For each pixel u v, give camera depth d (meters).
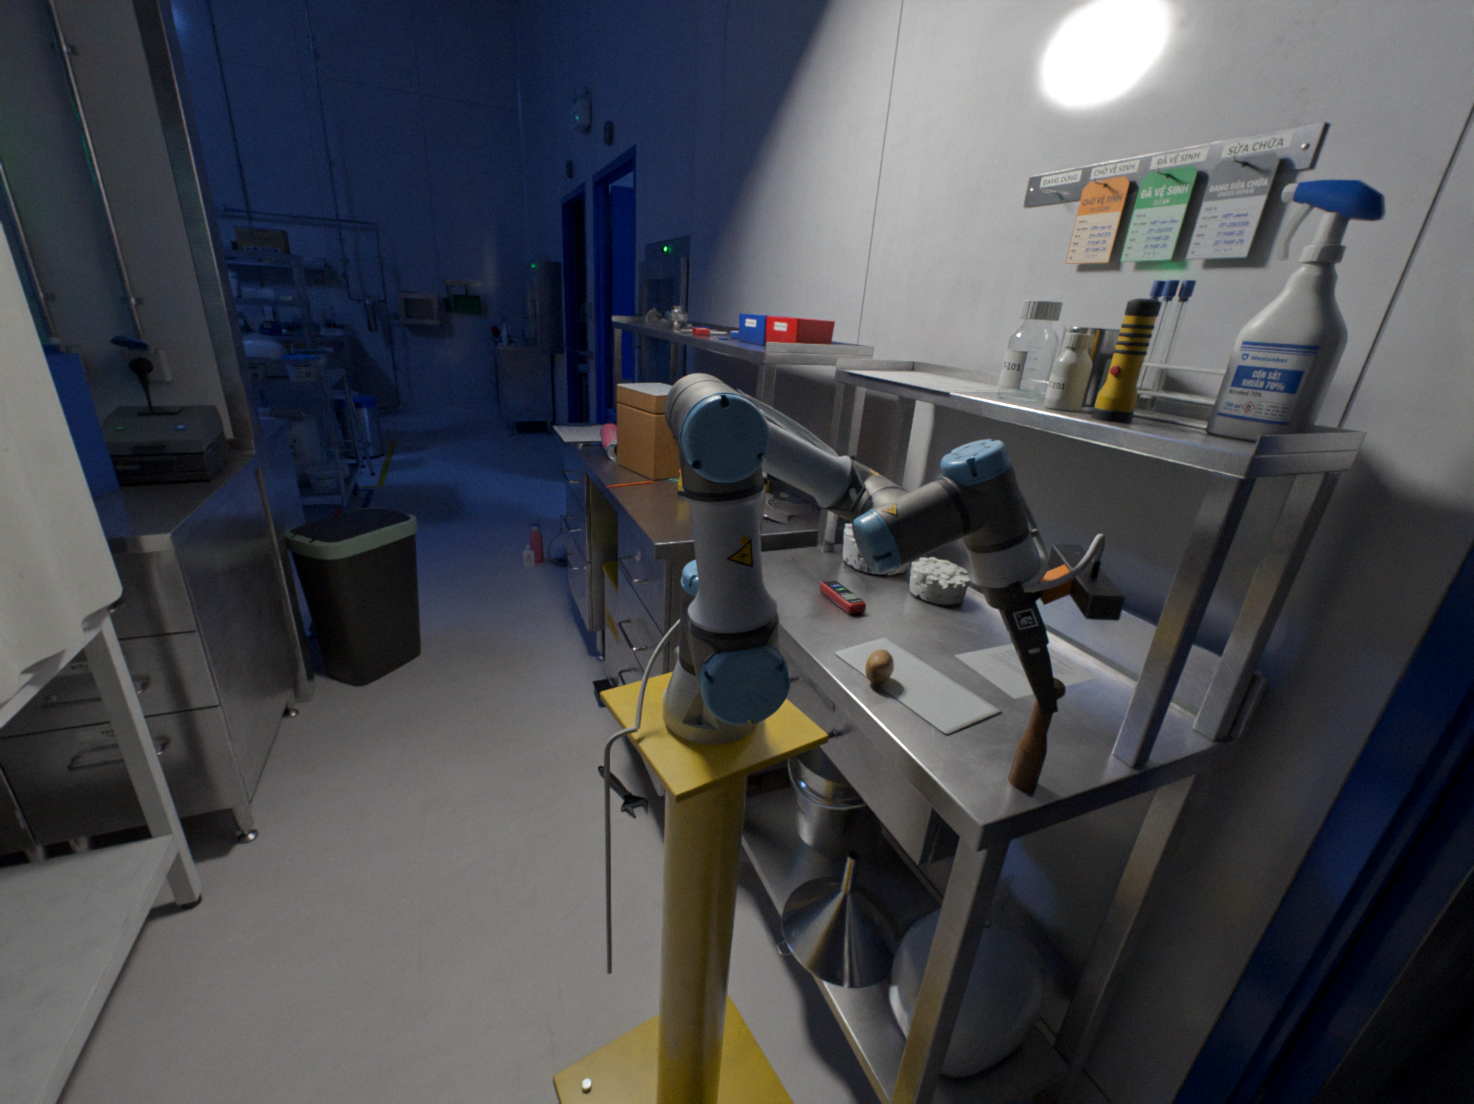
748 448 0.522
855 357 1.434
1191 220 0.885
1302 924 0.837
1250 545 0.854
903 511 0.595
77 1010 1.059
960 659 1.008
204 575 1.463
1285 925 0.855
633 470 1.976
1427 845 0.798
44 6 1.435
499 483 4.902
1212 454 0.664
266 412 3.747
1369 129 0.709
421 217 6.802
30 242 1.562
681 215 2.710
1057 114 1.057
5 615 0.944
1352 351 0.740
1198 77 0.861
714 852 0.840
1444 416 0.676
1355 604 0.758
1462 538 0.672
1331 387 0.761
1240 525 0.863
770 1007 1.354
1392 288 0.704
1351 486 0.752
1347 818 0.783
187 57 5.701
